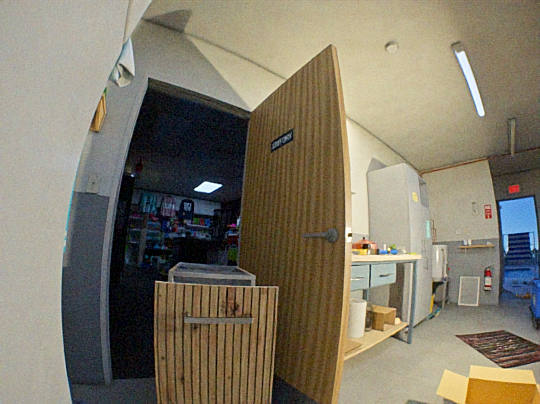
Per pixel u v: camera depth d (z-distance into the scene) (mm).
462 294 2866
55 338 194
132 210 7362
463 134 2412
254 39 1547
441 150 2983
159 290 461
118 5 188
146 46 1271
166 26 1359
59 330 214
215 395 452
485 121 2000
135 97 1223
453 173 3339
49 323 181
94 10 136
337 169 890
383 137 2926
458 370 1071
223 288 504
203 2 1179
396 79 1789
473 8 820
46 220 179
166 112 2986
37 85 103
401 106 2180
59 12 86
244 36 1516
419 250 2180
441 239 3421
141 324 2014
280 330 1037
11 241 109
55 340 193
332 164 917
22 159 112
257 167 1482
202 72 1517
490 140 2352
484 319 1946
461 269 3013
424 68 1555
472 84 1434
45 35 85
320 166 978
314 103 1064
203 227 8702
